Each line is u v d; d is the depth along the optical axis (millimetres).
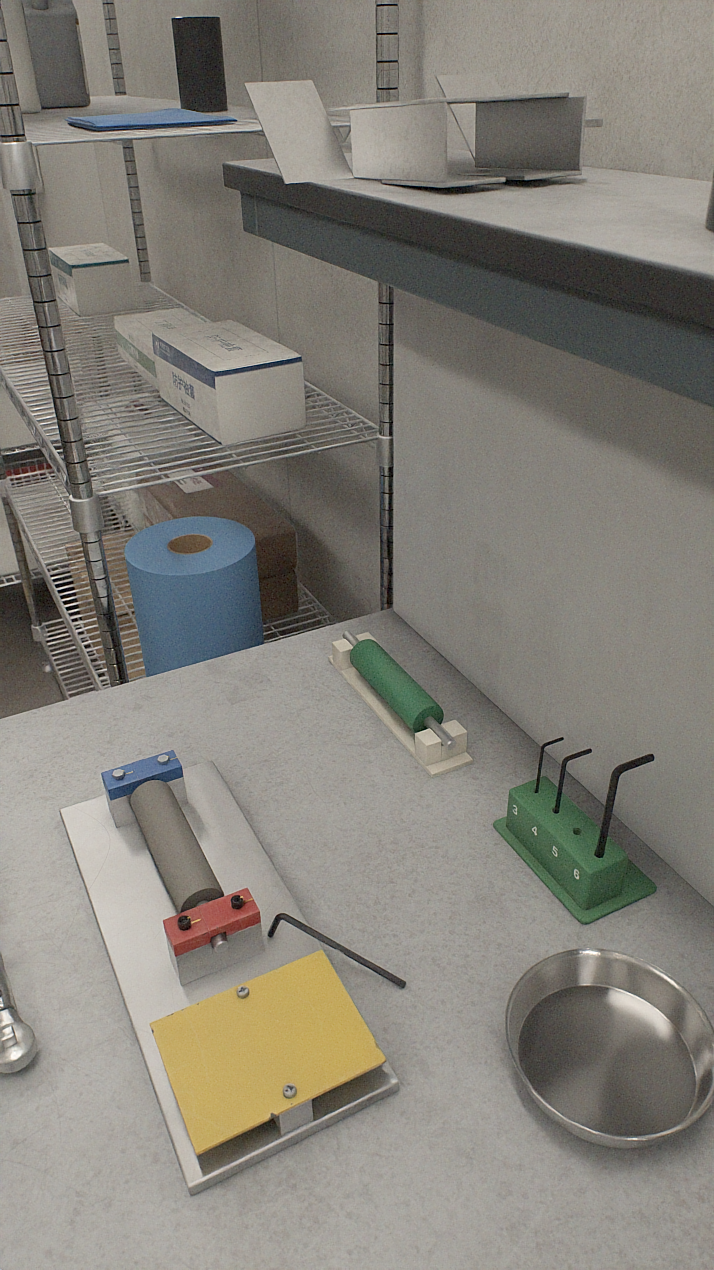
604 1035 686
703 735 753
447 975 747
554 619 901
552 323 526
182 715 1050
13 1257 578
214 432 1219
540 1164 619
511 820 868
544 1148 628
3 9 1265
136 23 1861
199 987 729
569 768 947
